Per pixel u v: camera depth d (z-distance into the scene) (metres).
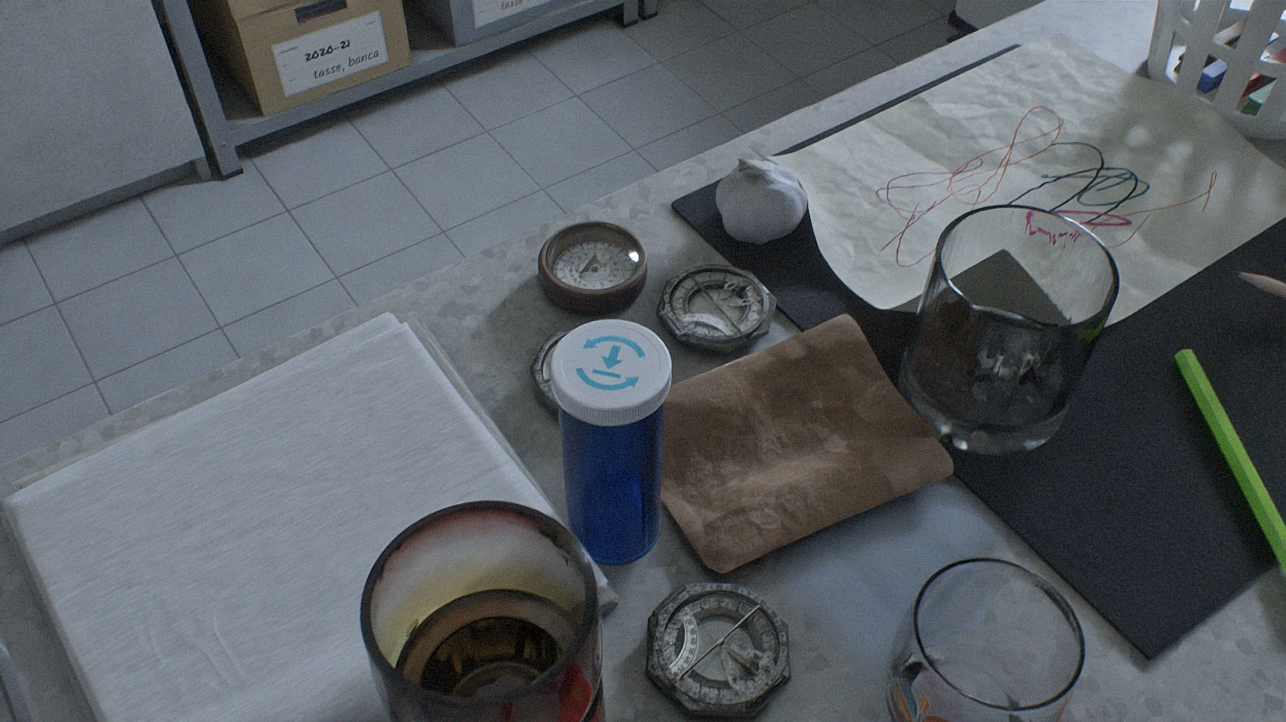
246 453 0.536
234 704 0.453
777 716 0.477
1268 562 0.526
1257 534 0.535
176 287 1.886
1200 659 0.497
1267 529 0.529
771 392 0.574
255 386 0.564
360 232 1.979
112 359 1.784
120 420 0.574
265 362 0.600
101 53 1.784
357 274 1.912
